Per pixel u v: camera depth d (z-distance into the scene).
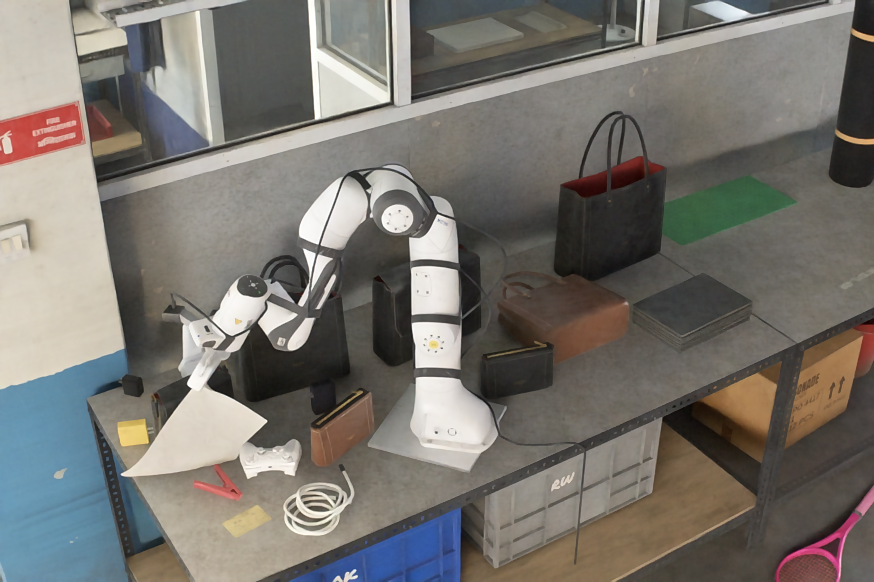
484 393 3.018
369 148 3.496
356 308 3.407
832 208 3.912
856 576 3.523
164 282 3.320
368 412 2.874
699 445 3.832
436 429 2.841
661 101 4.081
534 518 3.331
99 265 2.943
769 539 3.681
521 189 3.910
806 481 3.663
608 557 3.360
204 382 2.626
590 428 2.923
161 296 3.336
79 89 2.698
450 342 2.650
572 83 3.815
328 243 2.554
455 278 2.660
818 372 3.958
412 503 2.697
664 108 4.105
